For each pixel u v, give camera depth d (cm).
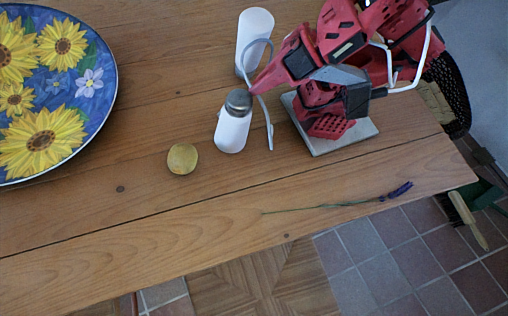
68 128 38.7
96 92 40.4
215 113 44.2
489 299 111.8
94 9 50.8
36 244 35.6
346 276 111.6
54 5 50.5
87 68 42.3
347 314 106.6
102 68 41.3
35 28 44.1
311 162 42.1
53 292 33.7
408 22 24.7
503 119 126.1
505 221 124.0
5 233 35.9
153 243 36.5
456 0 124.3
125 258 35.6
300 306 64.8
